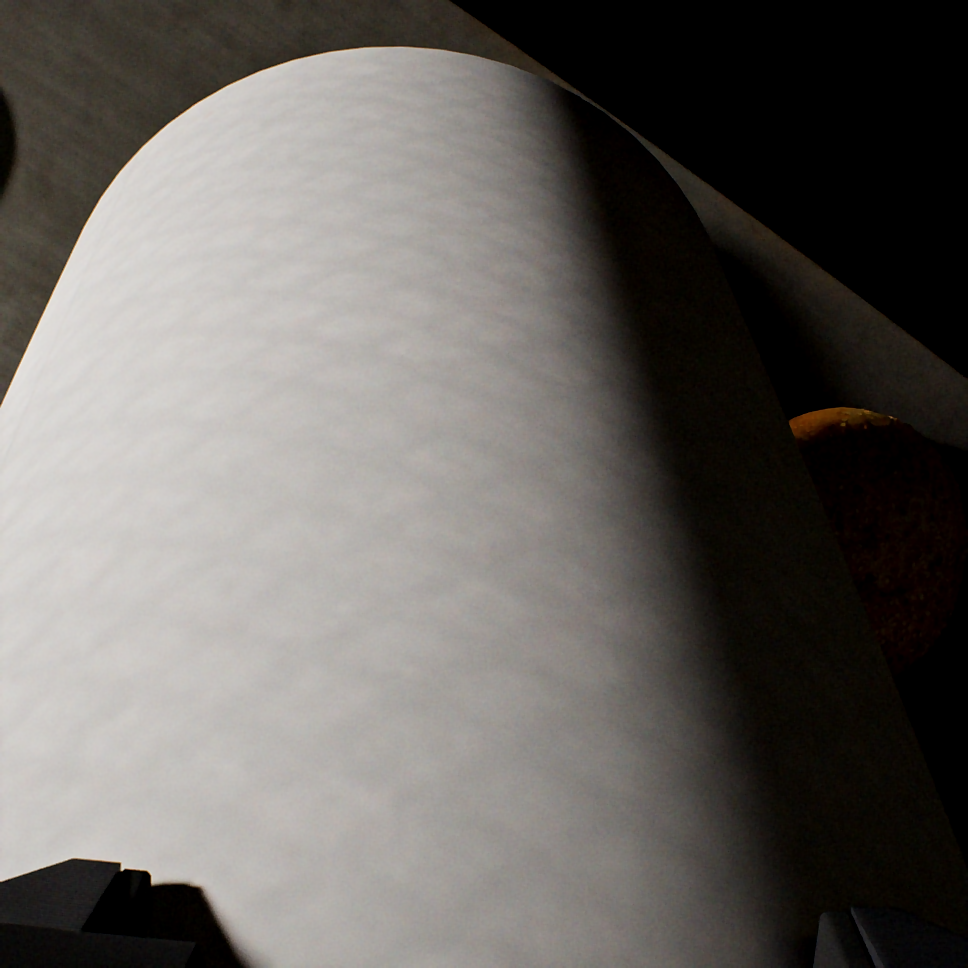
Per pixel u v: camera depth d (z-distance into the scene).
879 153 1.530
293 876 0.104
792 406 0.422
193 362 0.175
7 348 0.338
